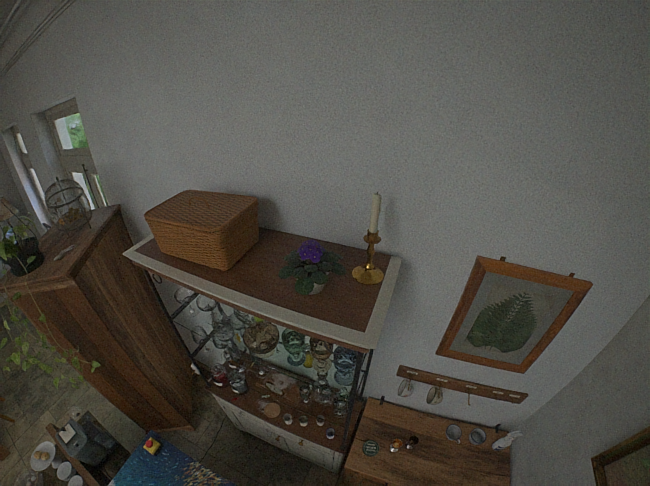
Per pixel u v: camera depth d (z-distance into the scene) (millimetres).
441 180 699
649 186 443
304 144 800
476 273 776
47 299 887
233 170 959
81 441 1062
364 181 793
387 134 691
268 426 1447
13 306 2771
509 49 459
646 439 400
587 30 358
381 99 645
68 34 884
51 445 1062
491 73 506
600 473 496
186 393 1939
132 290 1459
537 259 689
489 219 697
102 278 1137
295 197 919
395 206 796
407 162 711
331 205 882
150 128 1009
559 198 579
